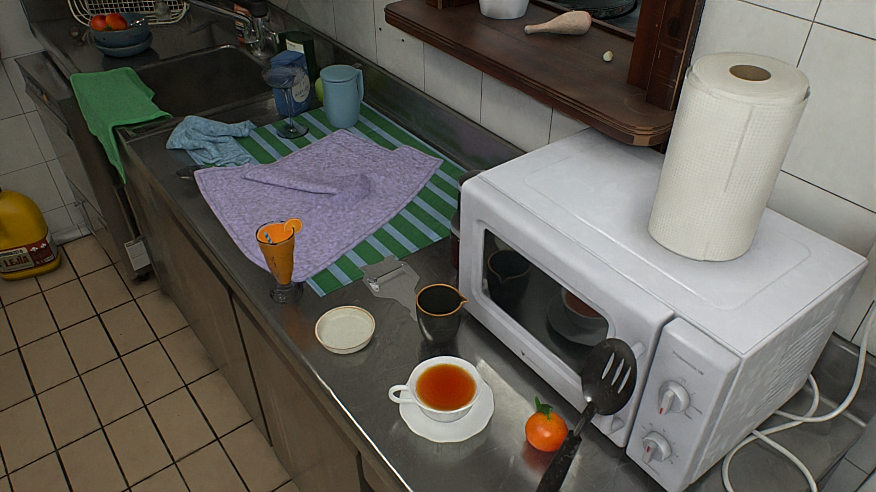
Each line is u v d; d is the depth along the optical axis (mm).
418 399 935
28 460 1887
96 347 2224
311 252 1266
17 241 2394
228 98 2193
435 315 1012
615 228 885
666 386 763
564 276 861
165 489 1815
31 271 2482
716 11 911
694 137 750
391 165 1488
